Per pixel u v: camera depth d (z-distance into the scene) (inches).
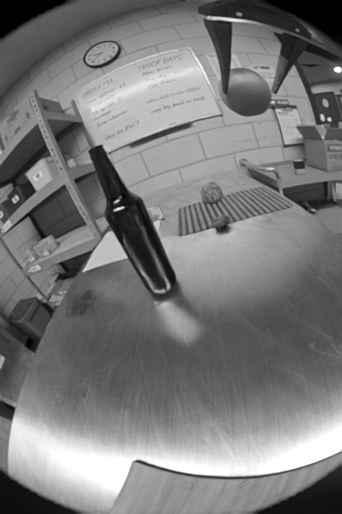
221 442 3.96
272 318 8.27
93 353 10.52
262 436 3.45
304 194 41.96
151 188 46.07
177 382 7.40
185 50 20.59
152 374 8.20
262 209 18.06
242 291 10.73
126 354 9.82
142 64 24.03
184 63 23.63
